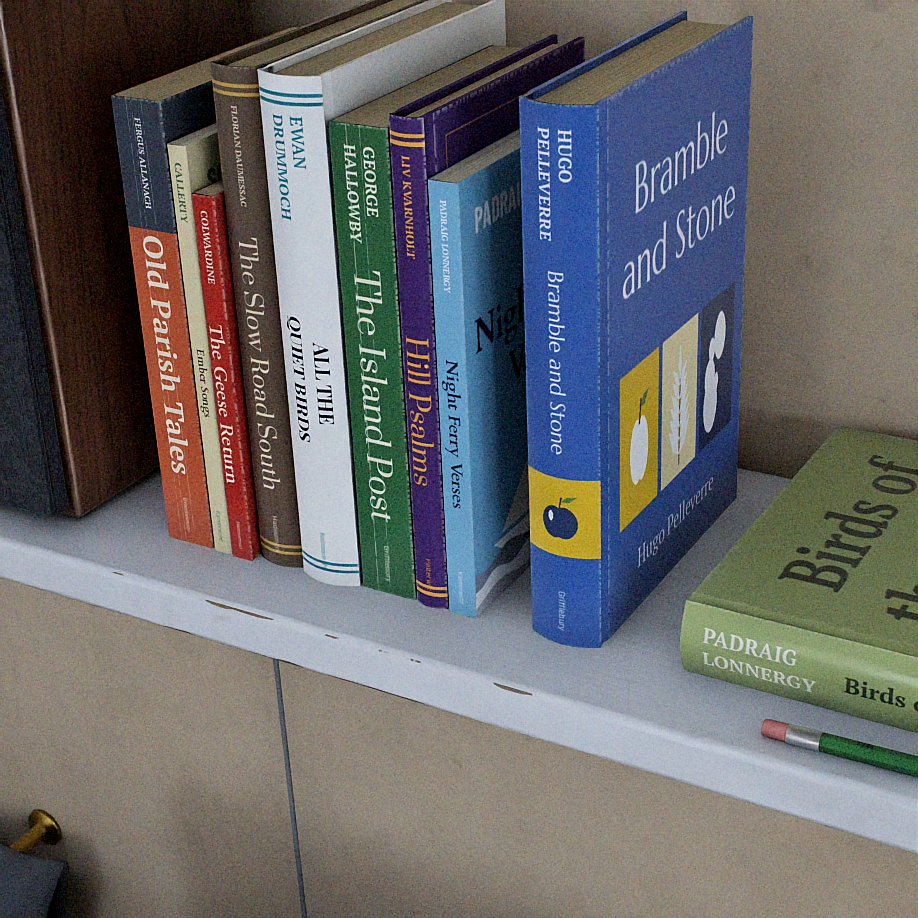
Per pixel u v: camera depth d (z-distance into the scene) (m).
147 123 0.749
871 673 0.677
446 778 1.113
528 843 1.100
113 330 0.856
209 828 1.258
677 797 1.022
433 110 0.689
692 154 0.728
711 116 0.738
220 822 1.248
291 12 0.934
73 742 1.298
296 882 1.232
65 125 0.800
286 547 0.814
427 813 1.135
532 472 0.725
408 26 0.781
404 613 0.778
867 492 0.791
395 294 0.722
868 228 0.819
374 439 0.760
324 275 0.733
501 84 0.729
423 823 1.141
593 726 0.709
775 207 0.839
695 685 0.718
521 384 0.766
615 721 0.702
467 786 1.106
